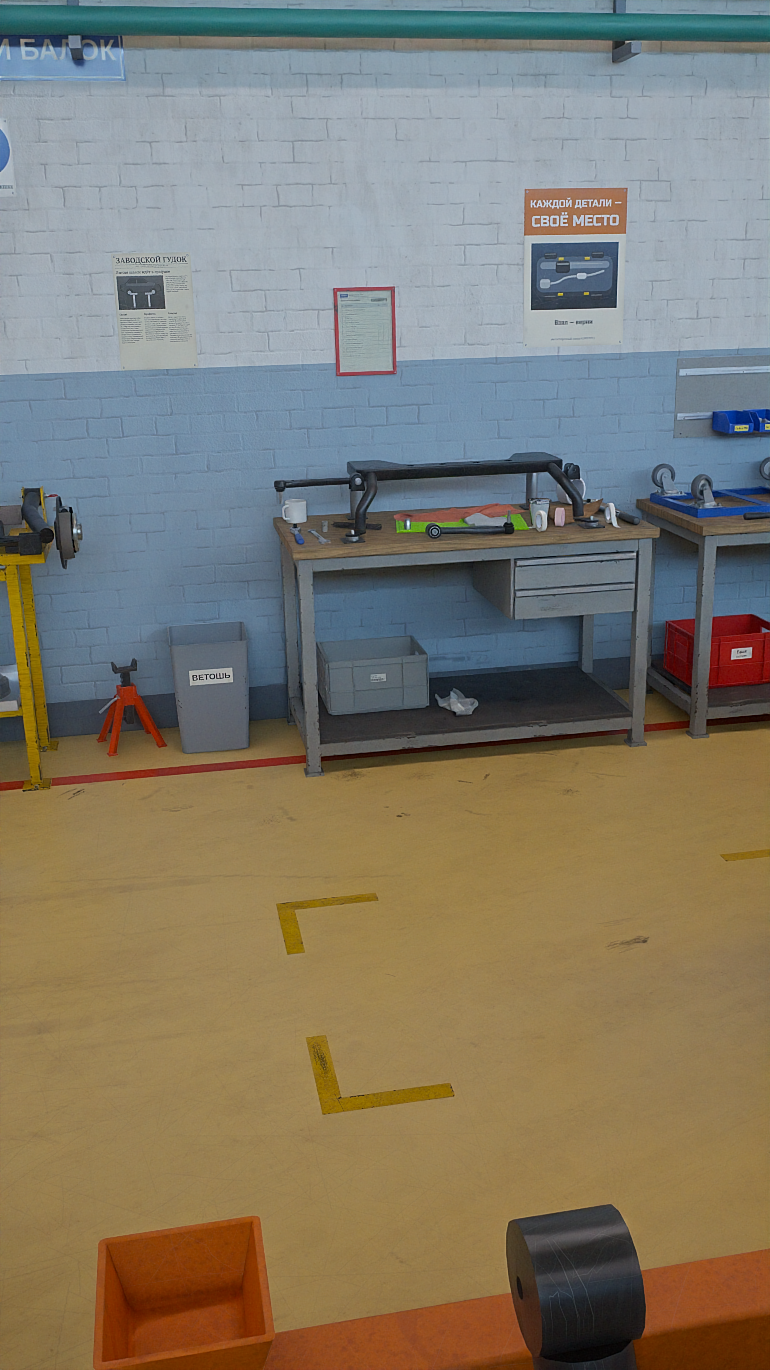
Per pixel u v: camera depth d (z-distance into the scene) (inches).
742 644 196.21
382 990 125.26
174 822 166.24
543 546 177.18
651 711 204.42
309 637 174.49
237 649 186.51
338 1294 87.54
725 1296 31.40
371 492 175.29
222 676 187.48
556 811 166.66
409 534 178.48
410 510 197.61
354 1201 96.42
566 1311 24.90
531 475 194.69
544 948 132.40
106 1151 102.75
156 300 182.44
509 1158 100.73
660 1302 31.27
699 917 138.03
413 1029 118.56
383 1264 90.13
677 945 132.33
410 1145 102.55
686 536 189.16
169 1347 28.95
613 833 159.58
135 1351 28.86
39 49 169.97
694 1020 118.86
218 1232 30.42
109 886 148.73
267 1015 121.45
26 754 192.28
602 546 178.88
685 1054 113.68
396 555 173.48
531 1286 25.29
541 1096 108.31
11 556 168.07
